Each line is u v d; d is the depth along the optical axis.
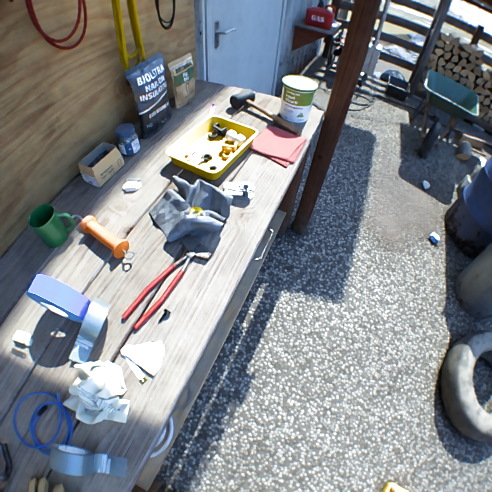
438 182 2.215
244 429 1.124
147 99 0.817
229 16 1.240
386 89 3.226
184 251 0.675
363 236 1.793
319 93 2.955
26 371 0.469
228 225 0.726
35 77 0.516
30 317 0.540
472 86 2.721
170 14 0.837
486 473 0.922
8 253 0.628
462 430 1.029
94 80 0.699
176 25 0.899
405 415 1.159
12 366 0.469
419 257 1.725
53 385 0.464
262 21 1.619
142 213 0.734
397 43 3.185
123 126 0.808
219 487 0.962
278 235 1.753
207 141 0.918
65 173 0.753
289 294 1.530
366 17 0.719
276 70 2.303
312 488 0.970
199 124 0.901
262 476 1.001
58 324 0.540
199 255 0.654
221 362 1.300
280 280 1.577
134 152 0.861
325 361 1.325
